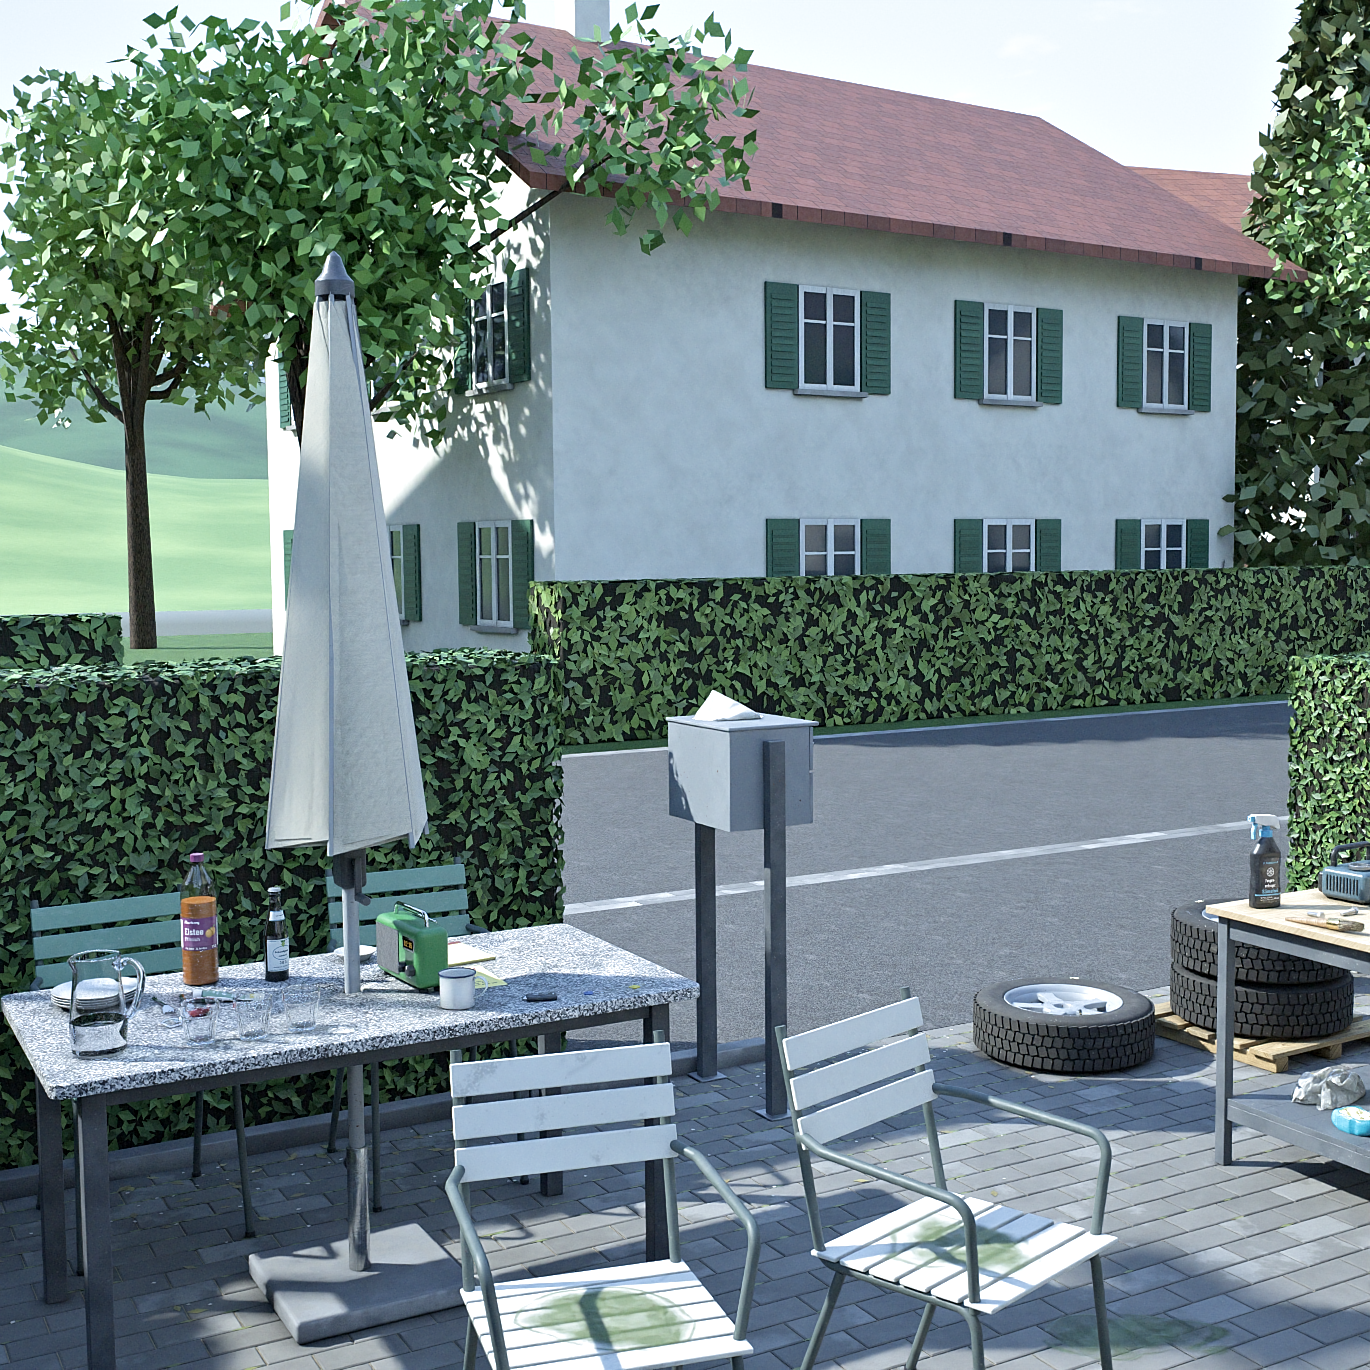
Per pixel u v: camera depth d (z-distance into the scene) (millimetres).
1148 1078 5620
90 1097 3401
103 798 4821
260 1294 4051
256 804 5052
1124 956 7289
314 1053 3567
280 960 4101
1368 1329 3814
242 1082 3564
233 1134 4995
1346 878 4795
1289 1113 4675
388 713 3867
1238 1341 3760
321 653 3819
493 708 5410
